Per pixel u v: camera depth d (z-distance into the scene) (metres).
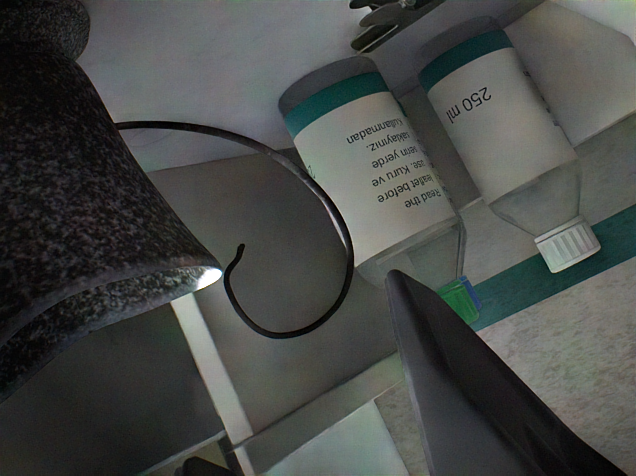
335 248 0.549
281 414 0.442
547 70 0.538
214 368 0.434
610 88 0.518
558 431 0.149
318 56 0.423
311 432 0.451
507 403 0.146
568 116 0.532
